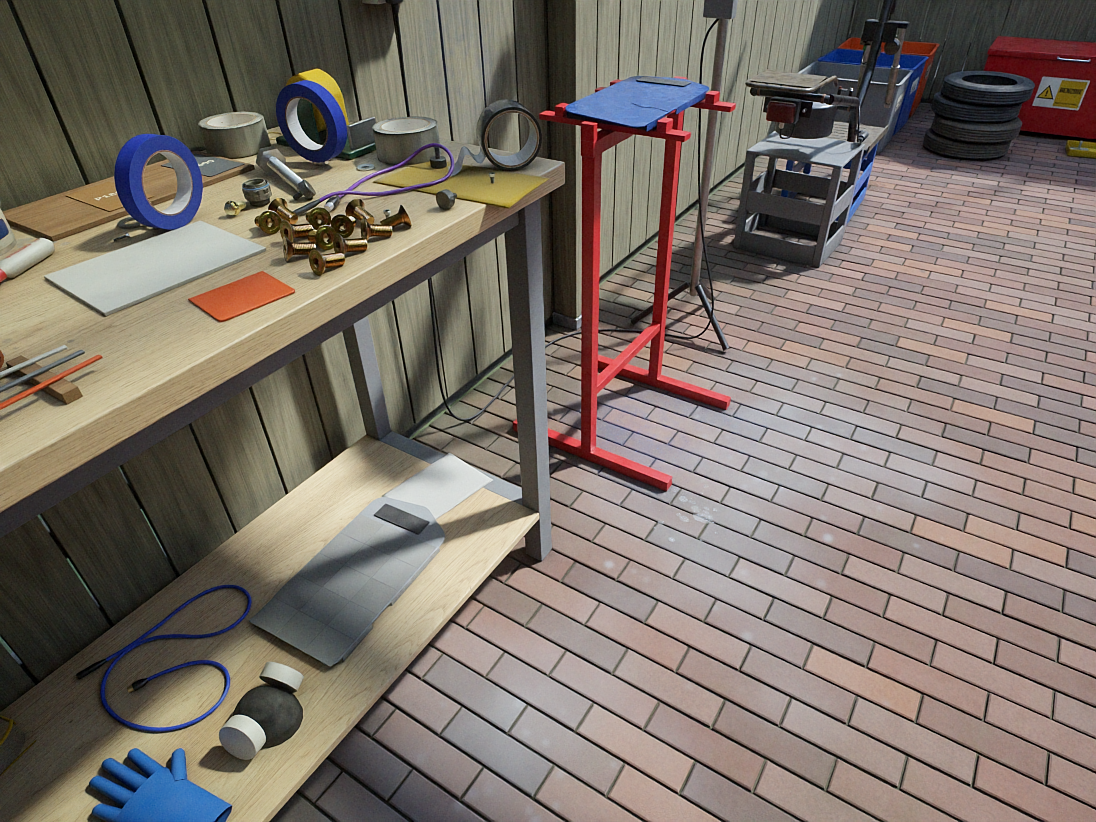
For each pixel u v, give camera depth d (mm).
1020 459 1874
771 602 1537
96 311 766
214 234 913
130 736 1156
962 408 2054
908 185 3465
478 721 1331
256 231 930
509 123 1933
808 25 3889
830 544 1656
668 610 1519
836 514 1731
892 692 1358
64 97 1034
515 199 992
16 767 1120
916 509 1738
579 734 1313
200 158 1150
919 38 4449
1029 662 1401
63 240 921
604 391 2161
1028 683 1366
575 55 1932
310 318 783
